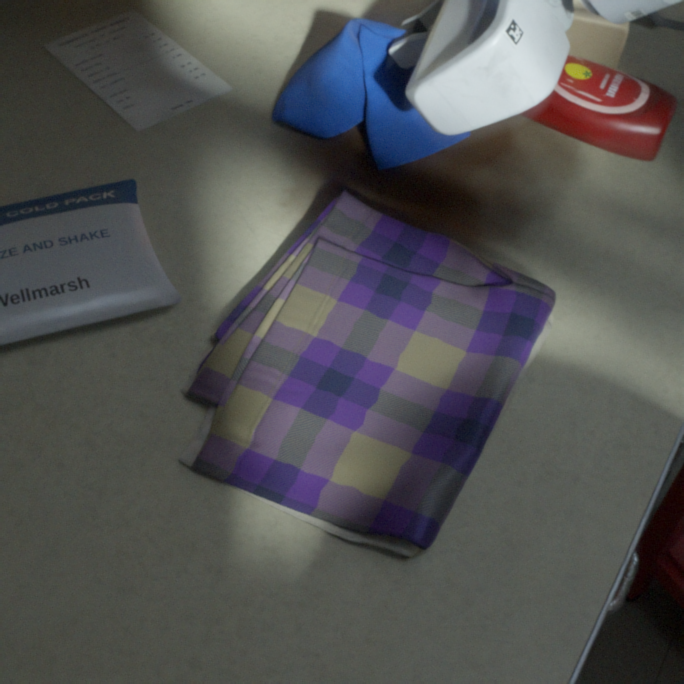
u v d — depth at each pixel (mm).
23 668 469
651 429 588
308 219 672
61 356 586
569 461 570
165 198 674
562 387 602
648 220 700
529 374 606
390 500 527
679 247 686
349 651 490
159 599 499
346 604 506
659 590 1551
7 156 689
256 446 550
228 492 540
